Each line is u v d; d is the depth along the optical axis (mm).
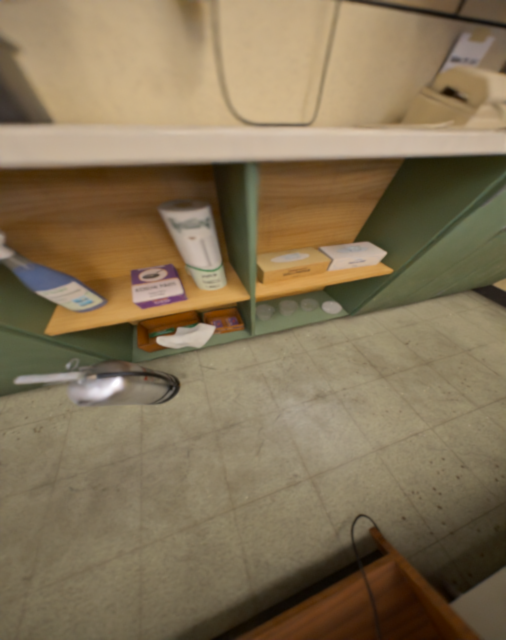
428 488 602
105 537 523
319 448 672
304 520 550
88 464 633
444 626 337
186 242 404
